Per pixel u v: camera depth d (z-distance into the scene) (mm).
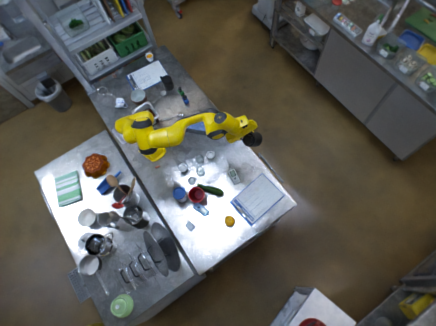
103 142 2220
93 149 2203
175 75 2477
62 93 3268
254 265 2660
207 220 1991
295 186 2914
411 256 2599
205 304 2565
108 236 1945
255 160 2134
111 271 1859
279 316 2369
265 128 3183
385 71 2319
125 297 1784
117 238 1936
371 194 2832
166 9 3973
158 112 2348
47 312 2627
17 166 3212
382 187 2851
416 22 2435
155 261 1720
